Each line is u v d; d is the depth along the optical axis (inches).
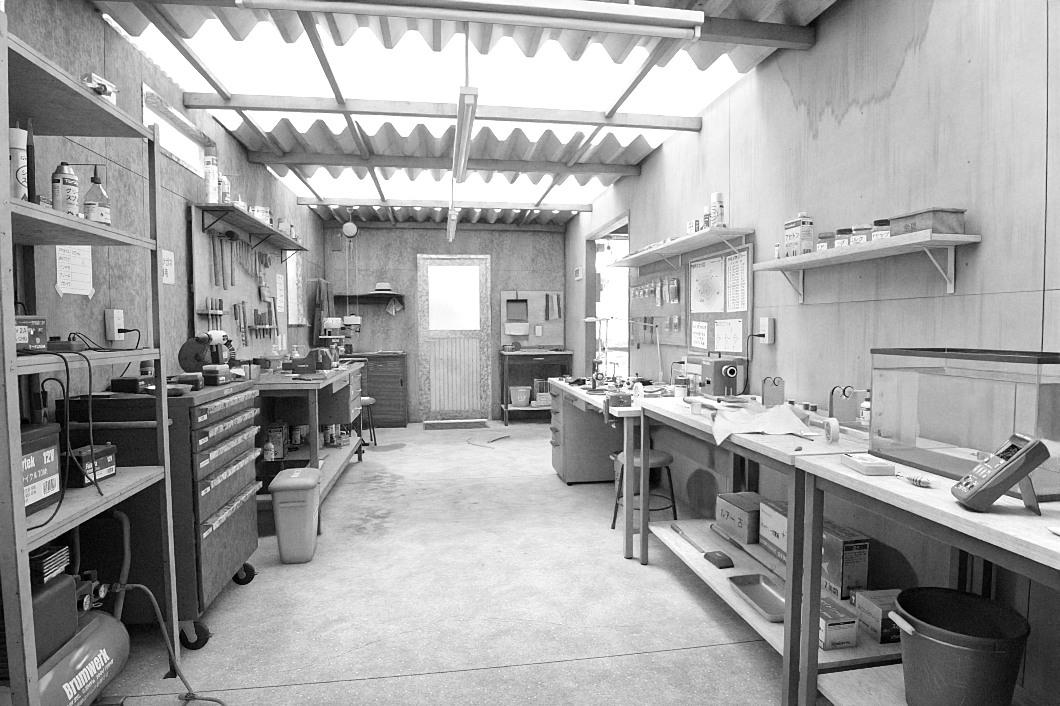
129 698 69.41
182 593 77.96
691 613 91.14
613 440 166.33
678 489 151.31
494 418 281.73
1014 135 60.64
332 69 106.78
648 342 169.22
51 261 76.22
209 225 123.30
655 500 151.09
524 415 283.99
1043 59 57.21
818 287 94.10
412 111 124.37
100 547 76.02
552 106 128.54
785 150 102.37
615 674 75.13
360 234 267.70
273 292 176.52
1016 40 59.96
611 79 116.08
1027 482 40.85
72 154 80.73
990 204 63.69
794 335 100.79
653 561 111.74
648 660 78.26
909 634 54.10
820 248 86.09
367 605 94.30
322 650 80.86
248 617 90.01
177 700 69.26
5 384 45.40
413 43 106.15
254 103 119.26
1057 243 56.50
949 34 68.21
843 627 66.05
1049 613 57.43
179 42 93.98
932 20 70.56
